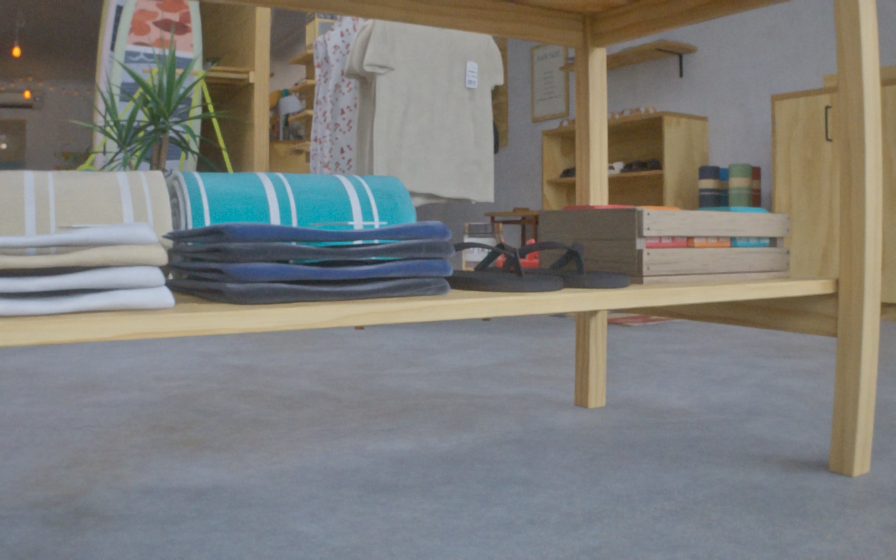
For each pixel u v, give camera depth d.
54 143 10.958
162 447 1.181
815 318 1.049
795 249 3.123
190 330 0.604
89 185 0.886
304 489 0.998
